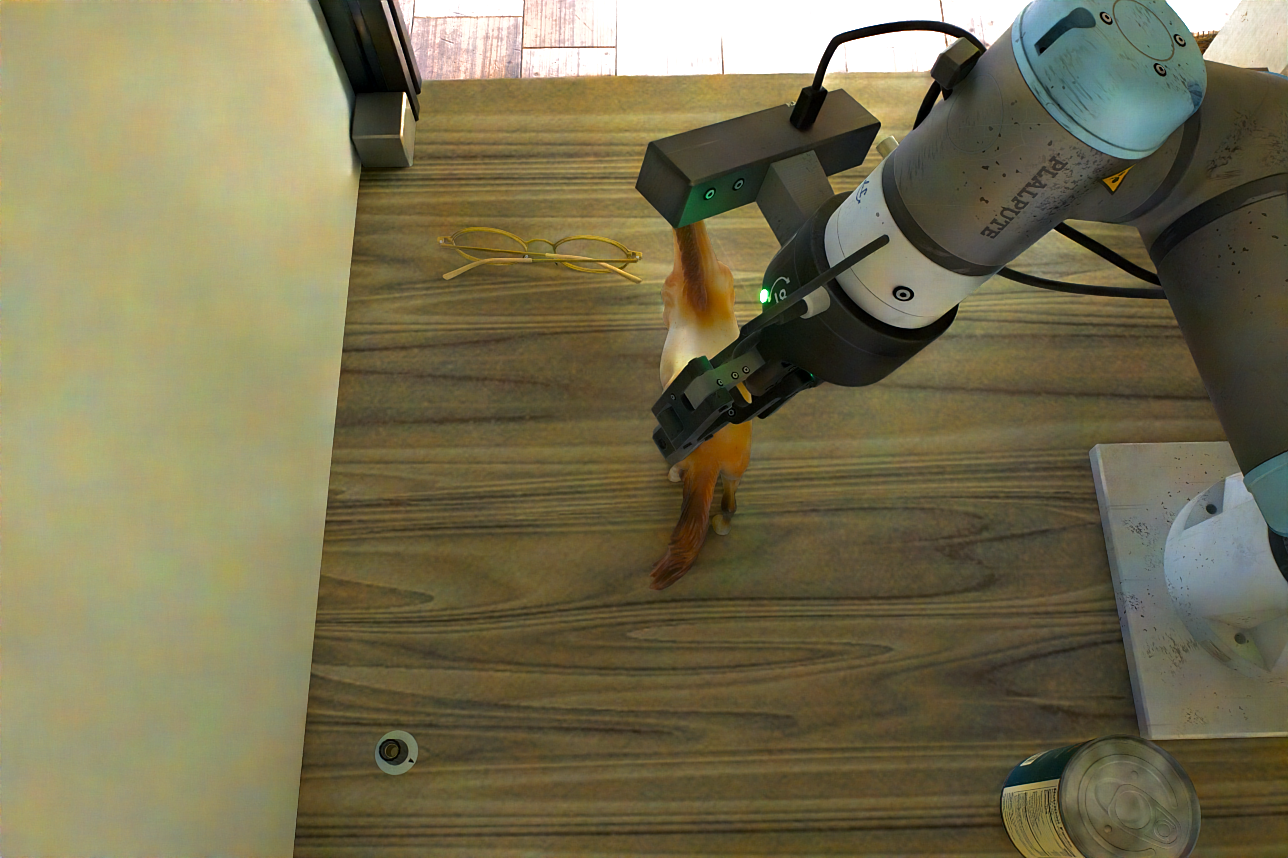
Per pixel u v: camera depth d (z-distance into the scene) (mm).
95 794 379
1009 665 626
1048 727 613
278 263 583
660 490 668
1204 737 600
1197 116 355
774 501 665
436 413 688
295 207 614
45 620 350
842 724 614
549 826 594
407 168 760
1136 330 709
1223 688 606
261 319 556
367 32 700
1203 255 369
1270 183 361
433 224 742
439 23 1854
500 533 658
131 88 416
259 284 554
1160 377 696
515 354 704
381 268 729
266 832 548
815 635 634
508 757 608
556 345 706
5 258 331
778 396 492
